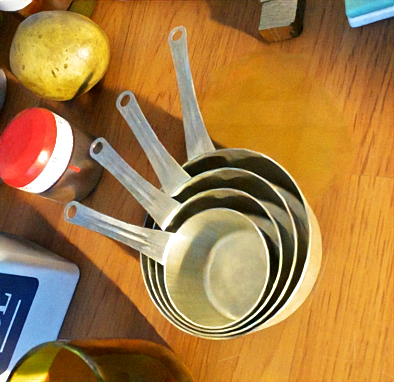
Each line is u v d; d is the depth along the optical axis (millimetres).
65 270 292
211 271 244
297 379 207
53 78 316
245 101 272
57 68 310
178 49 255
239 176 221
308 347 208
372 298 199
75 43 303
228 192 217
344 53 244
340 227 217
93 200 321
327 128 236
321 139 236
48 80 318
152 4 352
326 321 207
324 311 209
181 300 216
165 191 232
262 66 273
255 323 185
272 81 265
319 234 212
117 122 332
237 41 291
